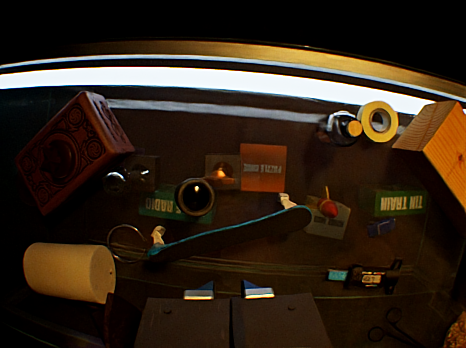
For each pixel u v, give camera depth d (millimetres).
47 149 336
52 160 333
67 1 1303
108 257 402
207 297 235
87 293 341
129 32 1315
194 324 198
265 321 201
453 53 834
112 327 350
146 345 173
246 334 188
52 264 346
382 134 375
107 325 349
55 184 348
